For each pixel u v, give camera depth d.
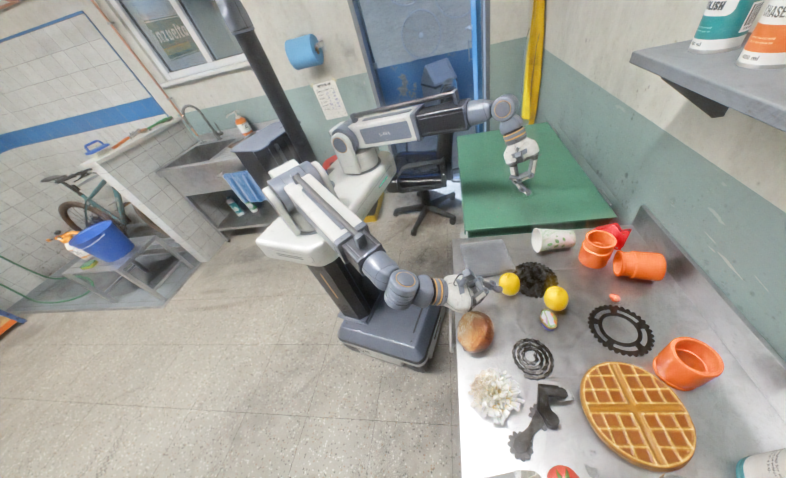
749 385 0.524
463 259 0.900
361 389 1.498
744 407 0.503
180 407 1.639
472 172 1.246
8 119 2.684
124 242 2.187
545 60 1.542
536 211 0.972
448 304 0.569
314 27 1.937
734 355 0.559
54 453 1.592
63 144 2.839
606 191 1.021
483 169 1.245
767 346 0.499
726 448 0.470
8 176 2.875
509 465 0.512
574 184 1.036
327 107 2.331
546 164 1.171
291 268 2.351
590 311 0.691
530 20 1.751
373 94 2.221
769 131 0.474
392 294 0.532
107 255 2.114
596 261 0.752
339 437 1.352
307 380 1.598
